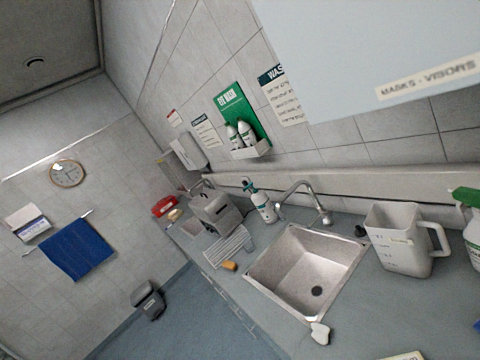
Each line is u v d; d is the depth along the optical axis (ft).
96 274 8.499
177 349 6.787
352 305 2.263
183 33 3.703
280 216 2.950
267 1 1.225
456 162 1.986
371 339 1.951
